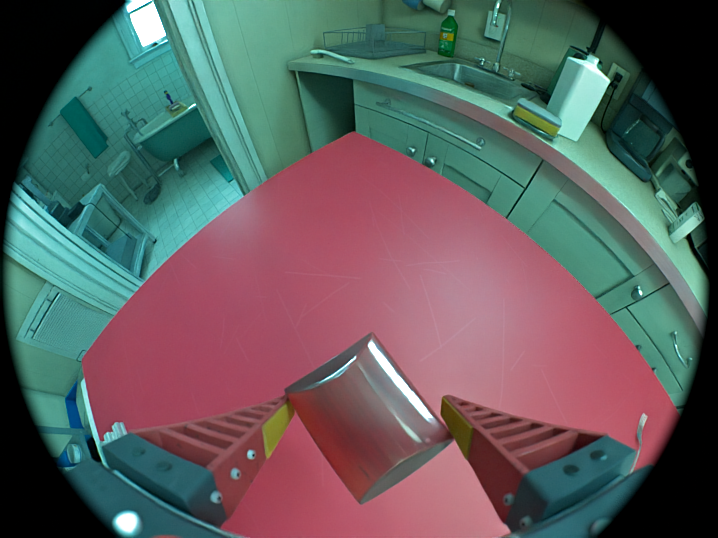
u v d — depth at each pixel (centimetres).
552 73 44.3
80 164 115.8
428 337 30.1
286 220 41.1
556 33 32.1
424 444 7.5
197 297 34.5
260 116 78.3
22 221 22.7
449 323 30.8
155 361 29.0
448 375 27.5
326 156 50.1
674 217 22.4
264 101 74.4
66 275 44.2
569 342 27.2
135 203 177.2
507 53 51.7
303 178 46.6
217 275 36.4
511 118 35.2
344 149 51.1
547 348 27.4
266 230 40.3
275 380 28.2
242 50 52.0
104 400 24.4
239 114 68.6
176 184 179.7
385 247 37.2
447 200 41.8
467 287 33.2
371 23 71.7
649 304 26.5
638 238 23.5
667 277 19.4
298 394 9.0
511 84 51.3
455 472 21.1
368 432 7.9
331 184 45.0
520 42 44.6
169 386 27.2
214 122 65.9
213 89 55.2
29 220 26.2
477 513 17.6
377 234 38.5
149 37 92.6
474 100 38.7
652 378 19.7
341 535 17.7
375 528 18.1
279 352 30.0
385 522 18.5
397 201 41.9
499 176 47.9
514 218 52.1
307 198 43.5
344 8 58.9
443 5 47.8
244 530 17.2
